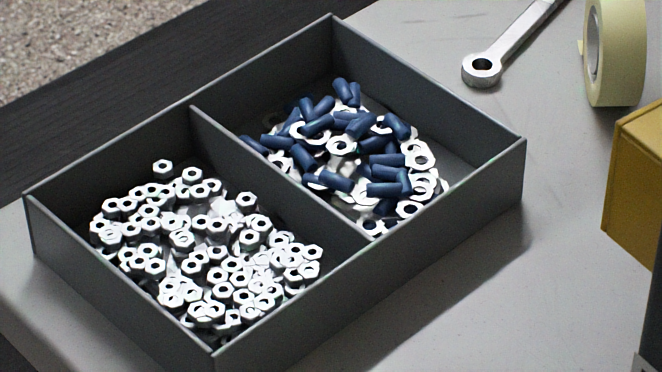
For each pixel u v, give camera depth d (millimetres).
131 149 662
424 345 617
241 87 693
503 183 656
